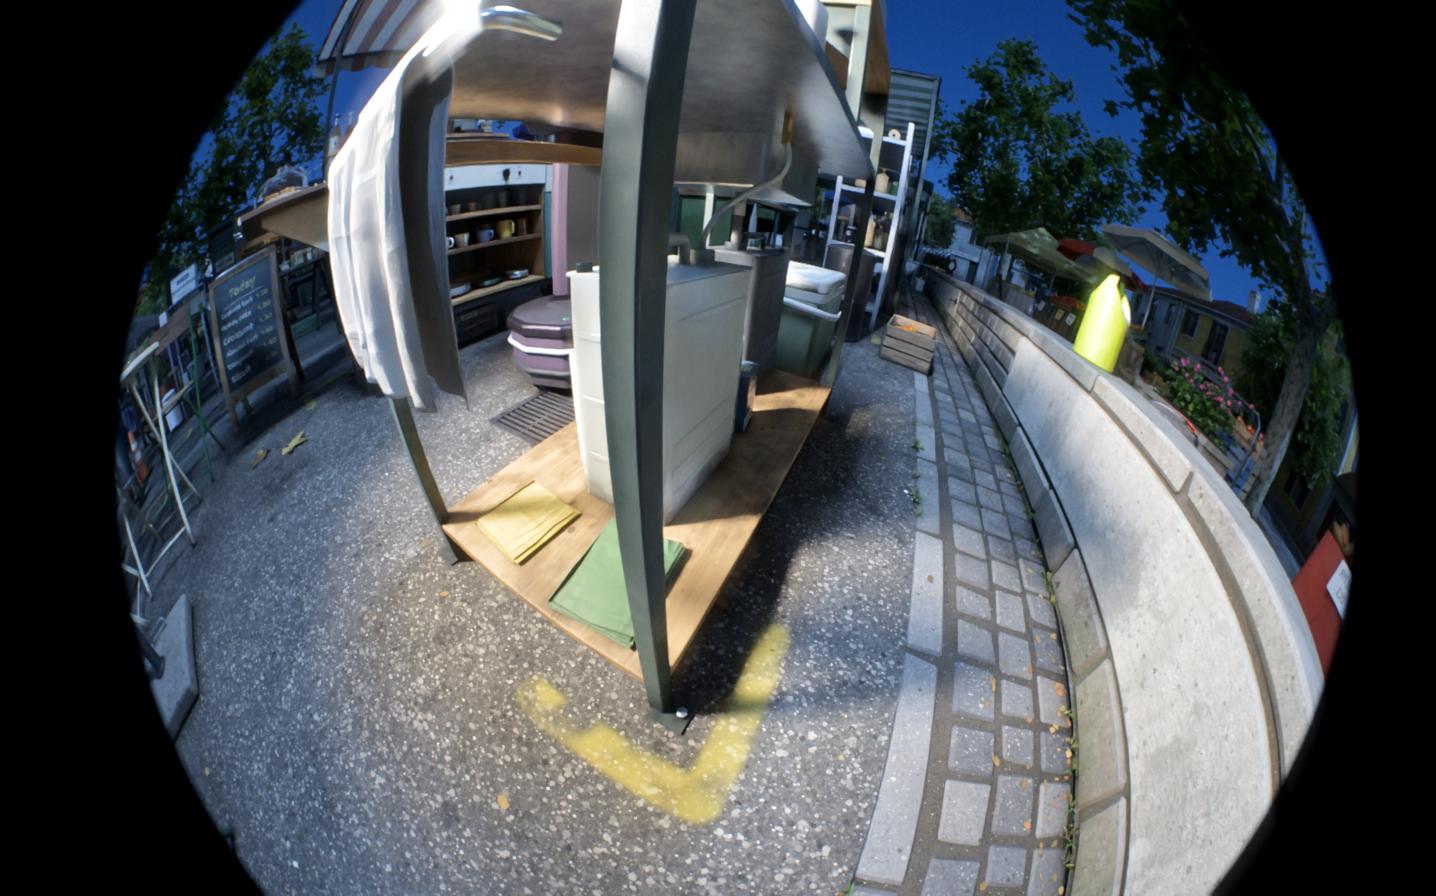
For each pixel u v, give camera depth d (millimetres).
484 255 1846
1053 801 332
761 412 1041
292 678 281
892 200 1987
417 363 178
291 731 208
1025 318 1555
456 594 569
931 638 633
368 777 251
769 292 996
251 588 337
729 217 3368
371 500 688
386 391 213
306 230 539
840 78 656
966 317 2609
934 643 624
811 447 1130
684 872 305
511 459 910
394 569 565
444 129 114
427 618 512
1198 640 218
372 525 631
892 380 1730
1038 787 367
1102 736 346
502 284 1569
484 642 513
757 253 916
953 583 760
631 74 107
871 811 383
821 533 841
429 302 191
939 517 942
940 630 649
